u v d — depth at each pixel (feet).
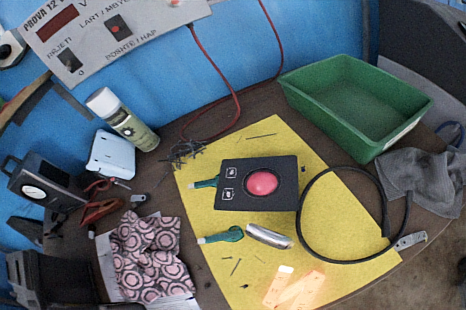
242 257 0.855
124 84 1.305
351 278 0.620
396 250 0.617
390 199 0.805
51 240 1.257
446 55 0.673
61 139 1.370
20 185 0.894
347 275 0.638
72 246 1.152
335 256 0.725
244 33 1.325
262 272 0.776
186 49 1.284
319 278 0.641
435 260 1.755
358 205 0.847
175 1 0.689
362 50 1.827
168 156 1.389
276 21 1.301
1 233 1.725
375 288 1.988
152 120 1.688
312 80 1.349
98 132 1.348
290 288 0.680
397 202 0.781
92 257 1.044
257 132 1.350
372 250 0.674
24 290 0.349
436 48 0.720
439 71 0.831
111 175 1.374
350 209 0.850
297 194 0.860
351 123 1.167
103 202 1.293
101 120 1.450
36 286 0.404
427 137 0.914
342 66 1.337
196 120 1.651
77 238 1.198
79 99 1.204
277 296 0.639
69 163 1.608
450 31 0.493
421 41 0.808
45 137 1.258
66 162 1.580
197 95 1.667
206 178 1.229
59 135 1.331
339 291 0.594
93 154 1.175
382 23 1.023
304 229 0.864
